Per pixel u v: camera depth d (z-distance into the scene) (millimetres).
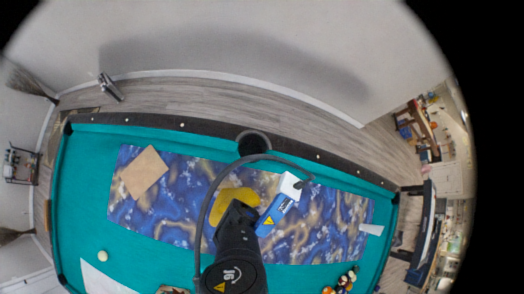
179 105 1387
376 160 1342
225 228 230
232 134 539
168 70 1321
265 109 1383
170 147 575
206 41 900
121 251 530
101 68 1131
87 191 556
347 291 459
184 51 1036
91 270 508
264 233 222
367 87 738
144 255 531
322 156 532
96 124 549
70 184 559
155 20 624
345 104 1135
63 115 1413
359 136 1371
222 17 627
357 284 498
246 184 560
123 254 529
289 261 529
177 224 544
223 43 906
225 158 571
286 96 1404
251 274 108
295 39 678
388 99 661
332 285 507
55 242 492
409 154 1373
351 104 1081
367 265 510
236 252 153
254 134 538
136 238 538
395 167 1337
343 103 1138
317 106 1387
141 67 1254
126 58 1058
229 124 549
